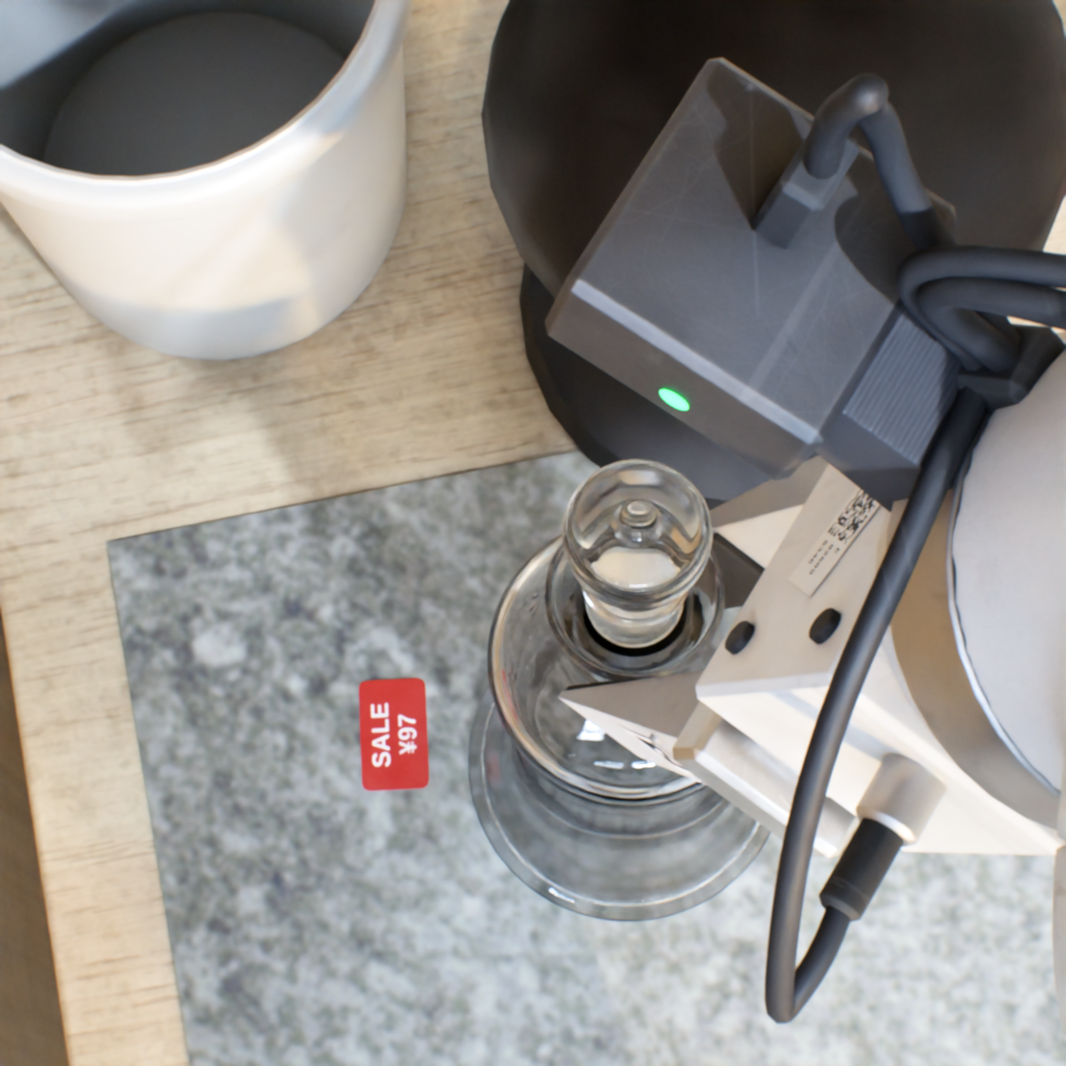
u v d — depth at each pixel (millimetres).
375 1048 738
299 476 778
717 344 388
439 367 785
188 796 755
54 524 776
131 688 763
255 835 752
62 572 773
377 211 747
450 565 770
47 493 778
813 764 401
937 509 397
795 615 458
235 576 770
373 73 647
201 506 777
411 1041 738
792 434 389
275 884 749
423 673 762
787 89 610
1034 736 391
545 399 776
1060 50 646
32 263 795
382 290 791
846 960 741
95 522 776
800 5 614
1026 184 630
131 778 758
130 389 785
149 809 755
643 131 617
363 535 772
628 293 388
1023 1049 734
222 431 782
